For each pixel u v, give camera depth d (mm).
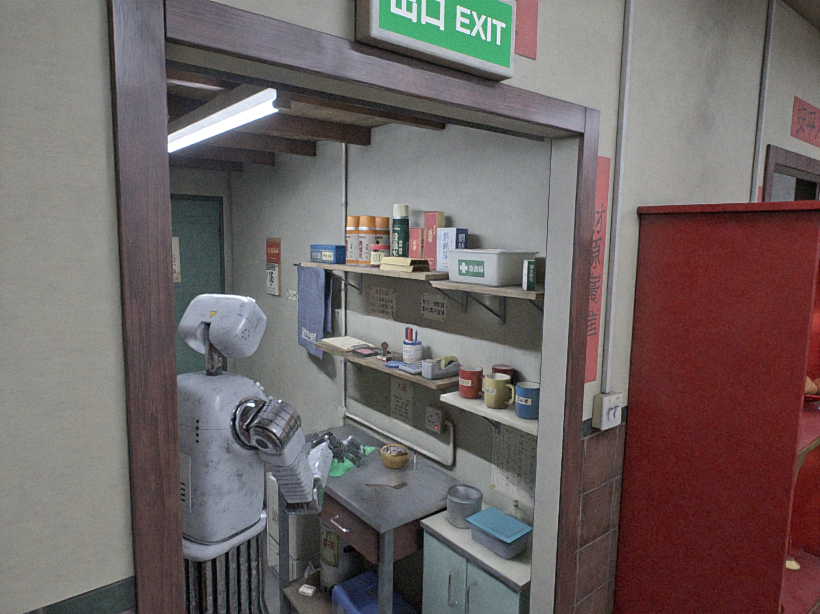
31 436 636
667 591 1446
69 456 663
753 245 1235
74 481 669
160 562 733
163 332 704
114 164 660
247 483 1279
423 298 2129
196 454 1210
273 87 917
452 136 1949
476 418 1943
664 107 1464
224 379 1272
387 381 2358
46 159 617
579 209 1253
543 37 1127
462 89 985
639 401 1474
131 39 646
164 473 724
